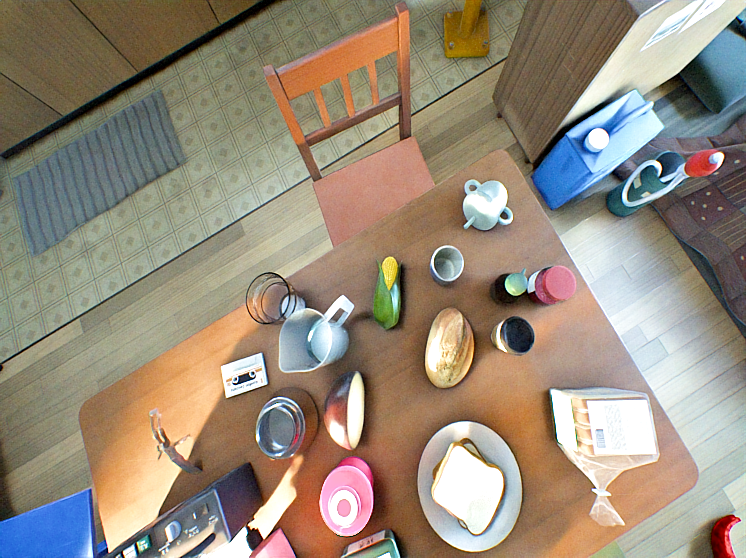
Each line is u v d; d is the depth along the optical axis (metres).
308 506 0.655
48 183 1.663
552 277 0.614
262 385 0.697
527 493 0.628
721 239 1.334
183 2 1.497
